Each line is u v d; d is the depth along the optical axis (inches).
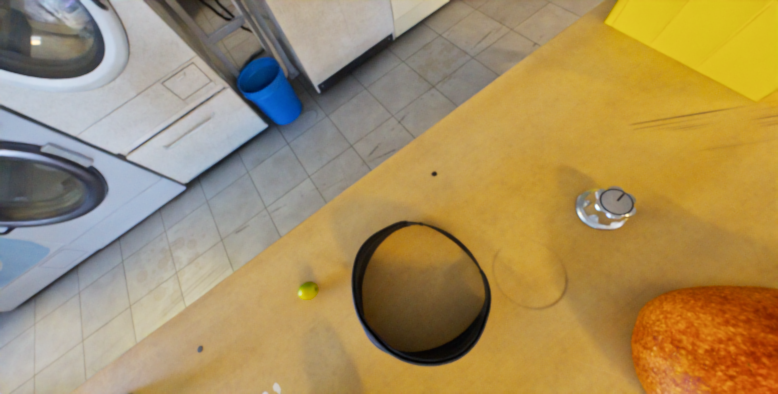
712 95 11.83
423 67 61.10
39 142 39.92
